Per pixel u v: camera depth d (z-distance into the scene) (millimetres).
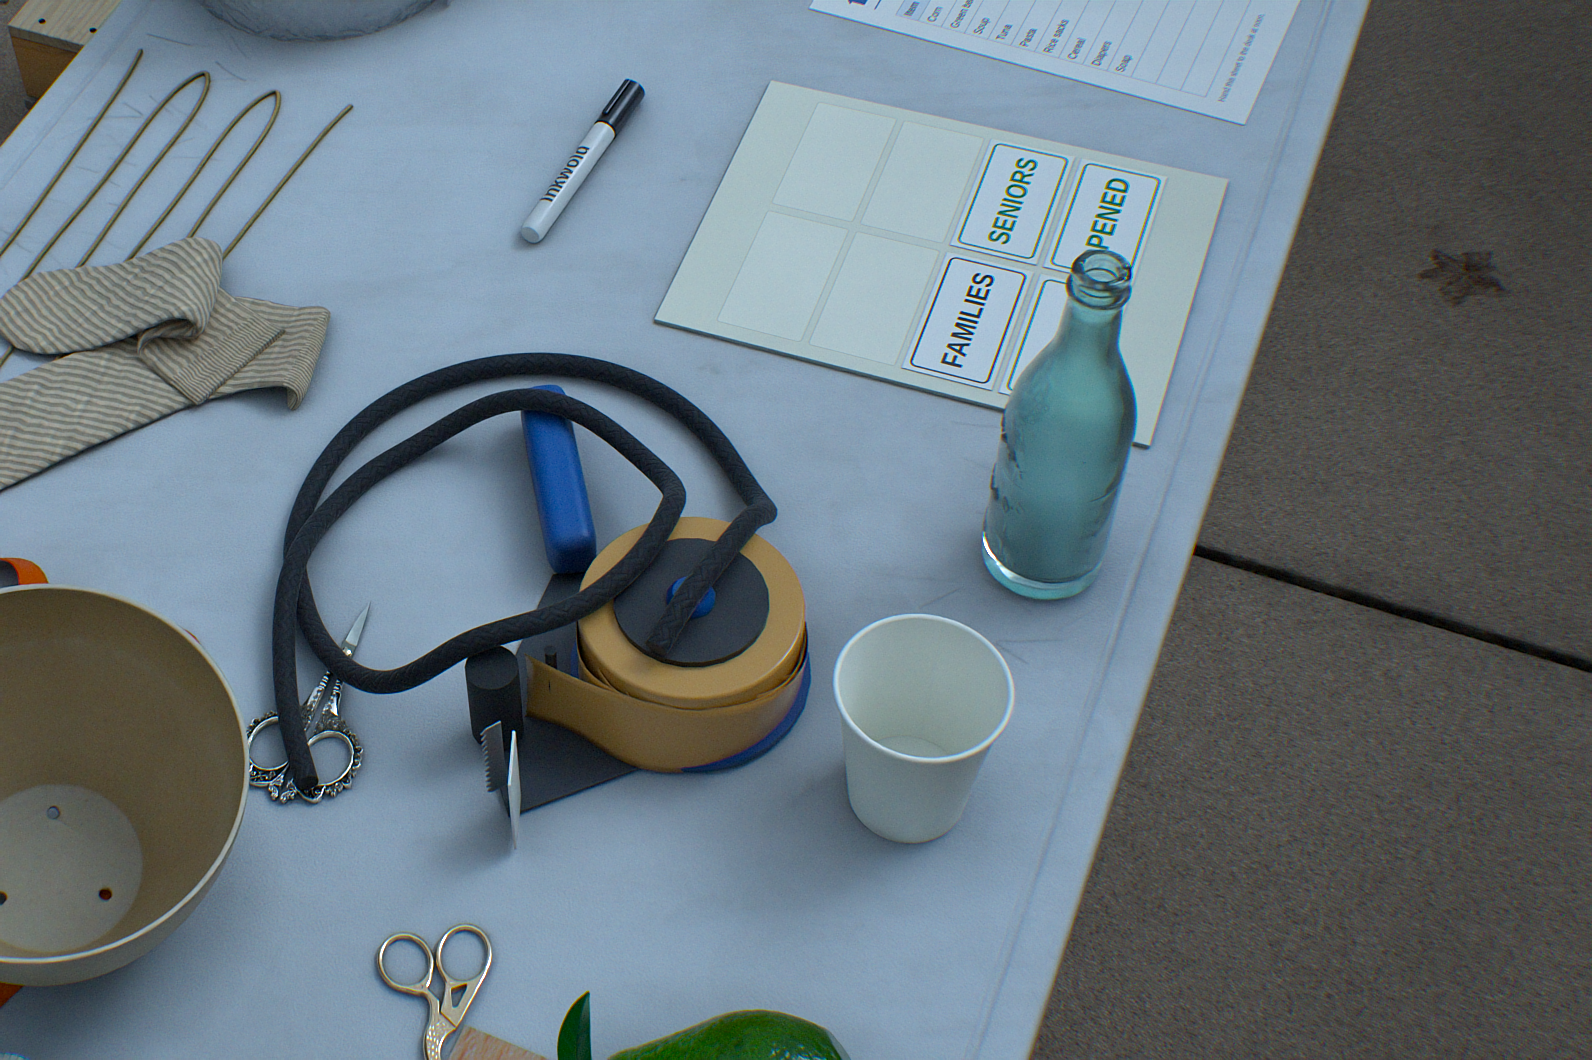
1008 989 1018
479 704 1086
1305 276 2271
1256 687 1968
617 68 1441
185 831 1069
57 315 1329
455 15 1487
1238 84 1384
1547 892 1823
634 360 1279
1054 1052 1769
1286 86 1381
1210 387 1233
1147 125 1369
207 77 1462
